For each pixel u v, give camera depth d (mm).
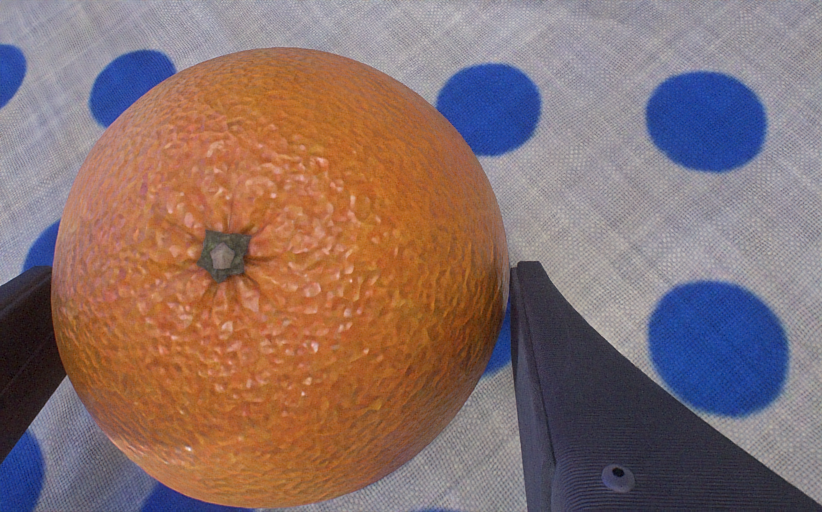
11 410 94
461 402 96
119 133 90
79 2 200
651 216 141
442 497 125
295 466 79
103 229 81
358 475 86
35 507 138
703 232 138
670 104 151
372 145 85
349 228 78
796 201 137
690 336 129
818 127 143
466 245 88
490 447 127
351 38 176
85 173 91
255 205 78
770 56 152
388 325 78
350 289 77
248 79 89
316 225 78
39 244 165
